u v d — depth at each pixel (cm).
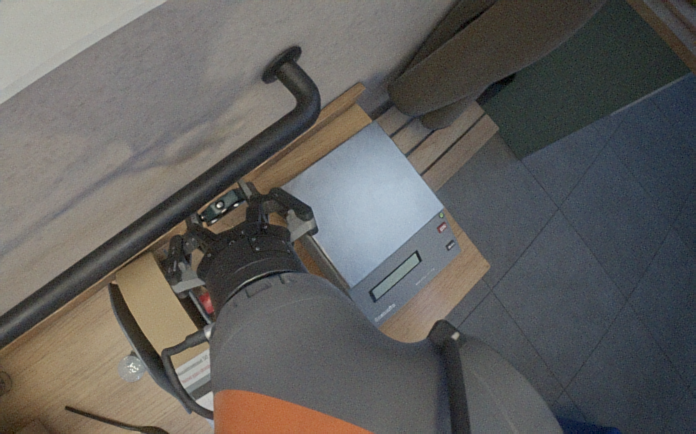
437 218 67.6
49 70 20.3
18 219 31.7
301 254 71.7
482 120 131.4
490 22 65.2
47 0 21.3
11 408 62.7
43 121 23.5
